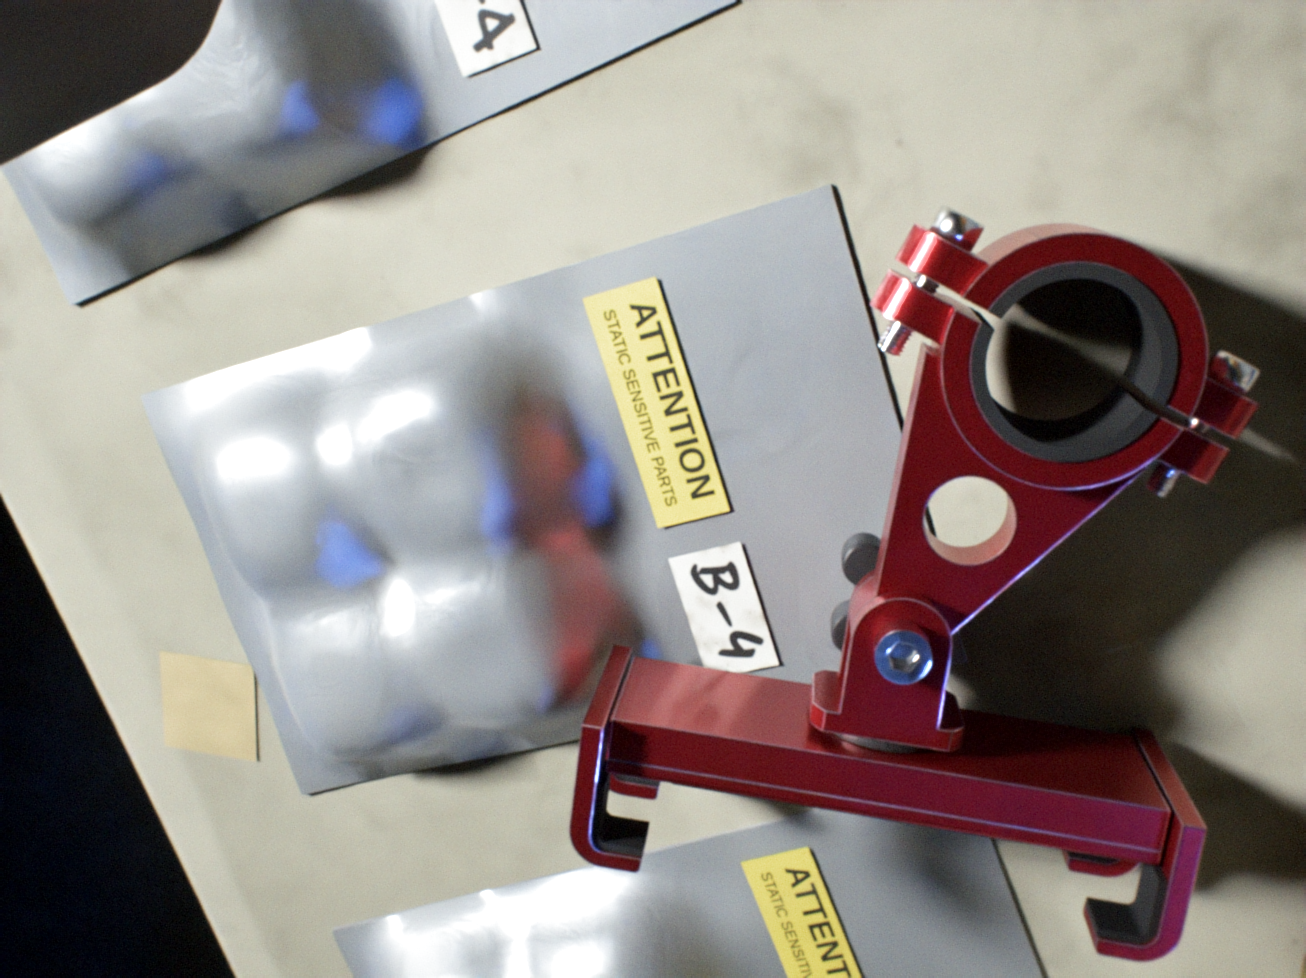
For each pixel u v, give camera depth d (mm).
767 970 347
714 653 325
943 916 332
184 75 293
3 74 76
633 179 299
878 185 288
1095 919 277
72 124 86
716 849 341
